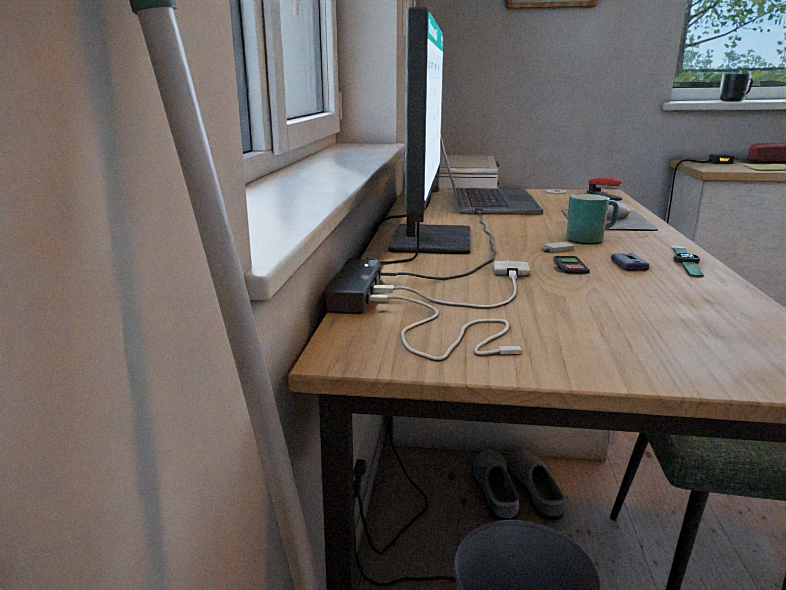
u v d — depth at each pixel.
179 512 0.523
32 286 0.334
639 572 1.429
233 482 0.646
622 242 1.337
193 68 0.515
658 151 2.553
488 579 1.164
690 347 0.814
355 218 1.299
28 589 0.344
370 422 1.652
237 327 0.442
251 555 0.716
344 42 1.900
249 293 0.653
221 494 0.615
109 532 0.420
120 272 0.417
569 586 1.111
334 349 0.807
